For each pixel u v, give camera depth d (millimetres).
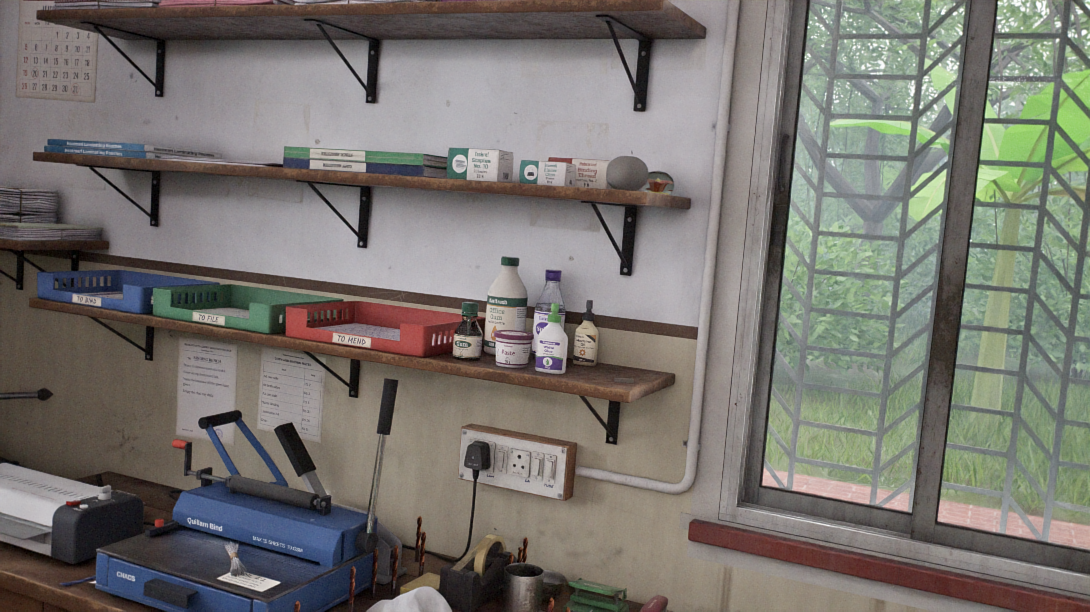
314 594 1777
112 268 2573
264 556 1853
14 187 2714
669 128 1920
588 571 2046
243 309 2356
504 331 1896
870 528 1860
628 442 1992
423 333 1884
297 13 1960
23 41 2665
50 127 2641
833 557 1802
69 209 2628
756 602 1899
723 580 1925
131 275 2524
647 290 1958
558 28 1883
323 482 2322
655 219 1943
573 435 2043
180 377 2493
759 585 1895
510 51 2055
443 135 2134
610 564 2024
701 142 1895
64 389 2674
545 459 2020
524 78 2045
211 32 2266
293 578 1759
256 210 2362
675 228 1926
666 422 1956
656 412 1964
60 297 2295
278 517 1896
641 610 1837
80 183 2606
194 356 2469
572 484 2041
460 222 2128
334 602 1836
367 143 2218
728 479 1905
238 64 2360
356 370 2256
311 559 1842
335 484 2307
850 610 1825
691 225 1913
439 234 2152
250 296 2366
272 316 2039
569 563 2063
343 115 2241
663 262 1941
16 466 2227
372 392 2249
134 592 1789
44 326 2693
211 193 2418
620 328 1986
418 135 2160
